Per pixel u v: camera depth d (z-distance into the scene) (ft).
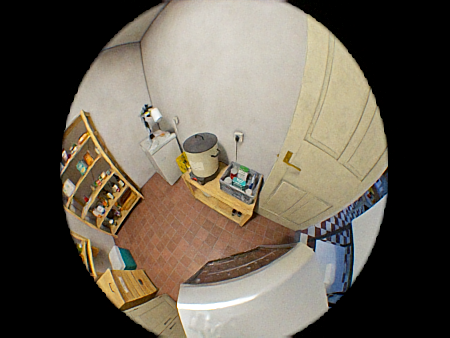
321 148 1.128
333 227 2.570
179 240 3.314
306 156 1.427
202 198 4.444
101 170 2.009
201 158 2.448
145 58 1.630
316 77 0.517
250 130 2.513
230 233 3.655
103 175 1.900
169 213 4.174
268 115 1.950
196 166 2.660
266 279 0.686
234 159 3.652
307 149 1.339
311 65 0.444
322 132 0.962
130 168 4.002
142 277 1.372
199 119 3.191
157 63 1.856
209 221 4.037
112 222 2.287
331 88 0.438
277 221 3.633
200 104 2.709
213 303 0.463
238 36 0.833
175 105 3.240
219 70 1.672
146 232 3.234
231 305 0.435
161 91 2.969
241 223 3.434
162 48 1.294
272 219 3.773
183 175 3.408
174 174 5.175
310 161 1.412
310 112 0.938
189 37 1.005
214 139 2.618
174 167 5.015
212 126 3.127
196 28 0.758
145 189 5.076
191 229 3.731
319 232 2.796
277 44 0.672
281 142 2.200
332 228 2.565
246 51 1.080
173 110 3.510
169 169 4.690
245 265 1.437
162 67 1.989
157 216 3.959
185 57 1.571
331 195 1.308
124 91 1.943
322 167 1.256
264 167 3.095
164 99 3.261
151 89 3.108
